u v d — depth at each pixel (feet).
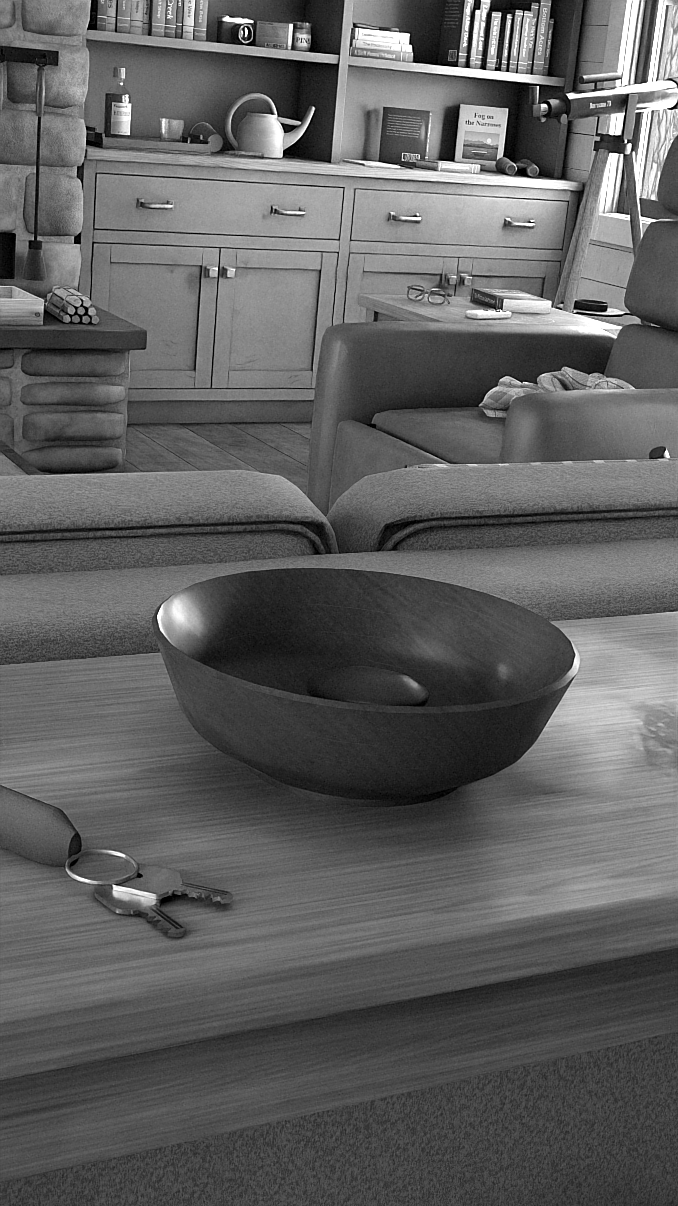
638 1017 2.651
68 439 14.992
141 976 2.102
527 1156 4.285
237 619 2.995
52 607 3.392
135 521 3.724
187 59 17.746
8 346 14.344
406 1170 4.116
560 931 2.371
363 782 2.528
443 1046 2.476
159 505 3.775
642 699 3.258
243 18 17.400
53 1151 2.212
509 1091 4.188
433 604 3.073
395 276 18.220
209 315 17.337
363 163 17.915
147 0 16.608
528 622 2.942
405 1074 2.459
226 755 2.806
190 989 2.106
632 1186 4.520
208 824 2.543
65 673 3.110
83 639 3.323
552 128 19.141
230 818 2.571
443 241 18.327
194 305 17.255
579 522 4.288
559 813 2.700
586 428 9.576
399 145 18.804
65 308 14.853
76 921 2.221
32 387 14.738
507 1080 4.174
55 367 14.728
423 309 13.378
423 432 11.020
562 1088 4.270
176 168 16.683
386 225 17.948
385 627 3.089
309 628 3.074
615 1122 4.406
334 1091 2.406
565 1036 2.588
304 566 3.841
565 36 18.808
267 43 17.368
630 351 12.126
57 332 14.504
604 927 2.409
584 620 3.722
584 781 2.837
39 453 14.939
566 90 18.893
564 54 18.846
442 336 11.879
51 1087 2.179
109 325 14.942
